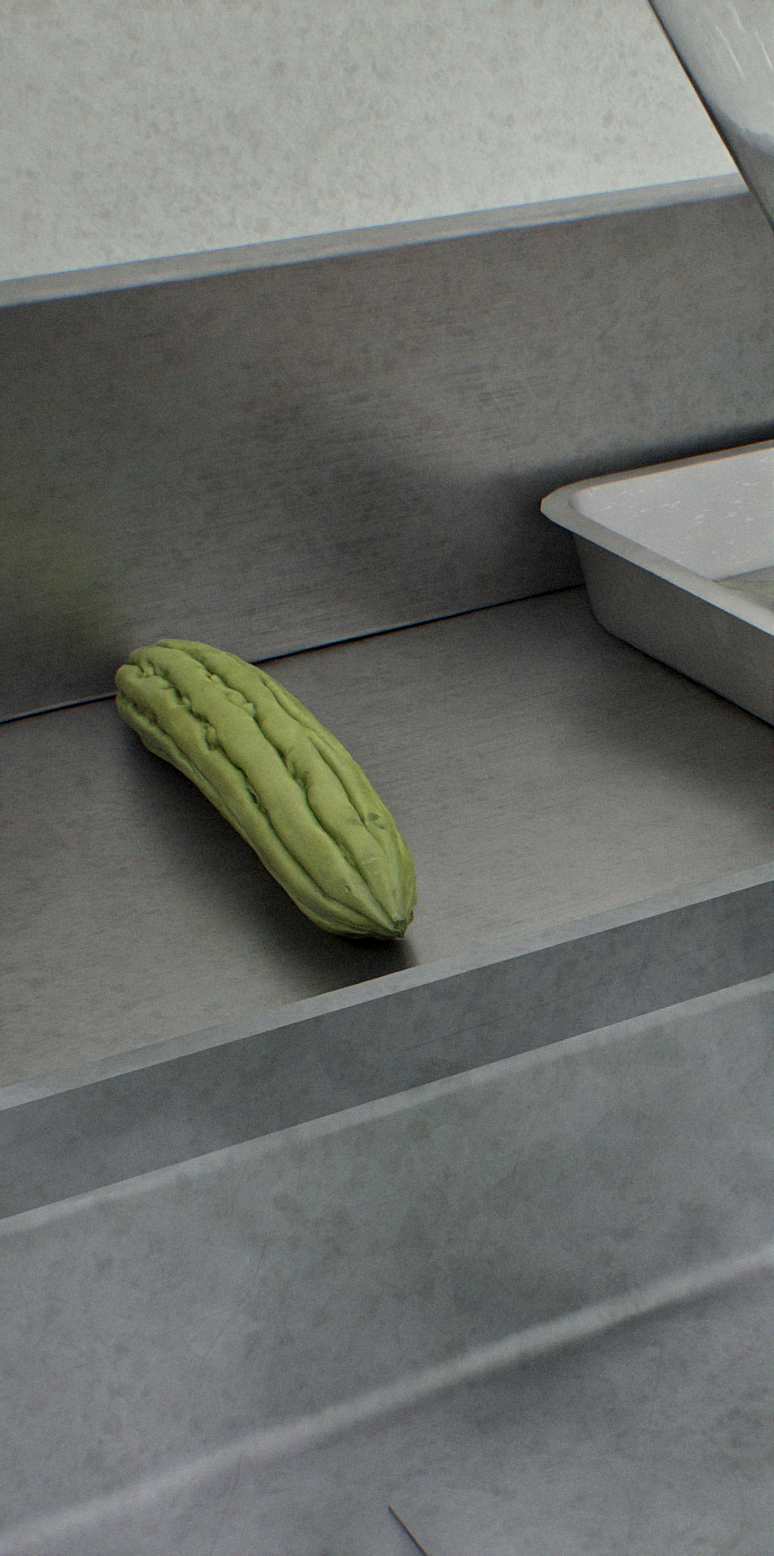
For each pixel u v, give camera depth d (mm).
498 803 678
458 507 783
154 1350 426
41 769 698
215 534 739
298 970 597
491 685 751
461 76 751
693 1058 473
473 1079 450
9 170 685
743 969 477
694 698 742
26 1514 419
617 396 801
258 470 739
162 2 691
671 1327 473
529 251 761
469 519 787
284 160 729
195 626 747
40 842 658
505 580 804
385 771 697
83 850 654
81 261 707
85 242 705
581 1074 461
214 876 641
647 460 817
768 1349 467
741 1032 478
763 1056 481
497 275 758
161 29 694
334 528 761
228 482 735
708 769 698
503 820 669
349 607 775
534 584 811
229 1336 433
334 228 747
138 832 663
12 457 694
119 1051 565
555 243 765
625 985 463
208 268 705
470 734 719
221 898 630
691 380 814
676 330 803
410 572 783
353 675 758
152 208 713
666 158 803
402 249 736
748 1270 486
